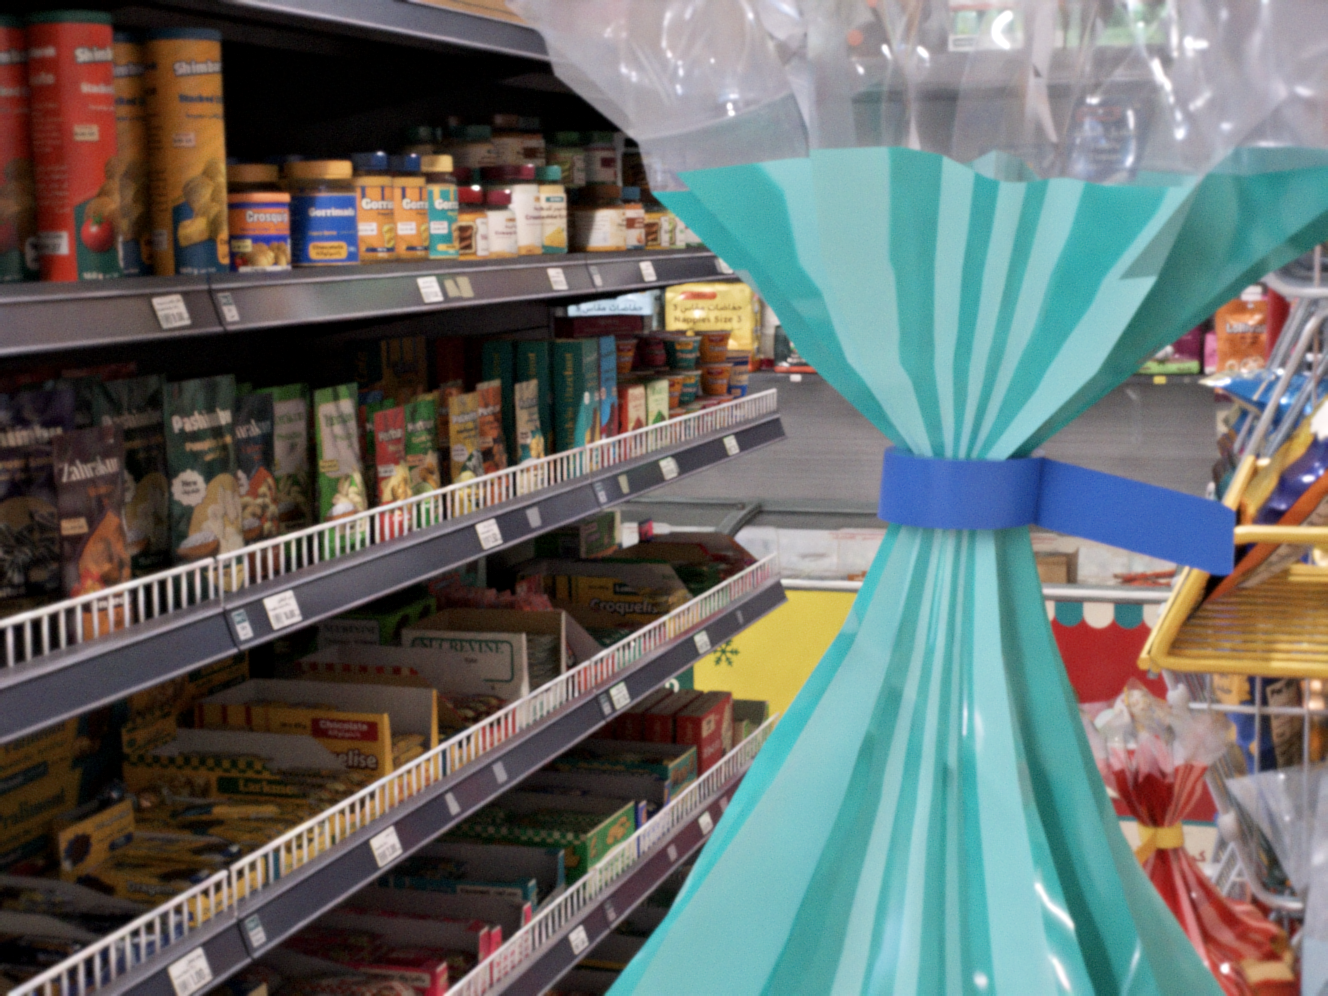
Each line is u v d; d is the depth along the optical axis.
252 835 2.166
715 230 0.262
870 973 0.240
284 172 2.265
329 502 2.280
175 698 2.494
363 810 2.338
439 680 2.787
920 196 0.235
